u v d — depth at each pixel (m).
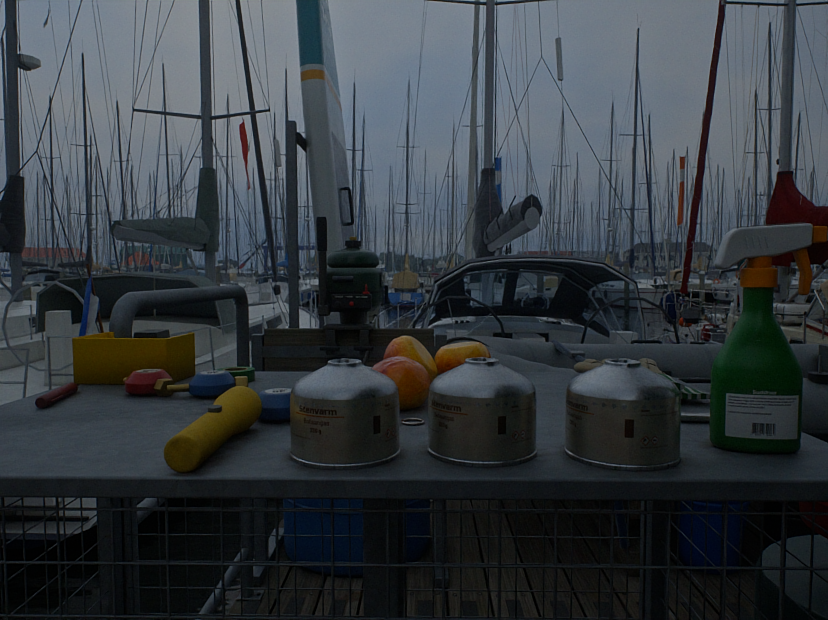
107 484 0.564
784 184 10.156
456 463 0.595
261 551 2.307
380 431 0.593
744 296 0.642
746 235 0.629
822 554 0.990
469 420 0.588
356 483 0.559
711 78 12.822
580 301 7.771
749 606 2.070
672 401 0.583
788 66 10.111
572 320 8.168
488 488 0.557
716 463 0.598
